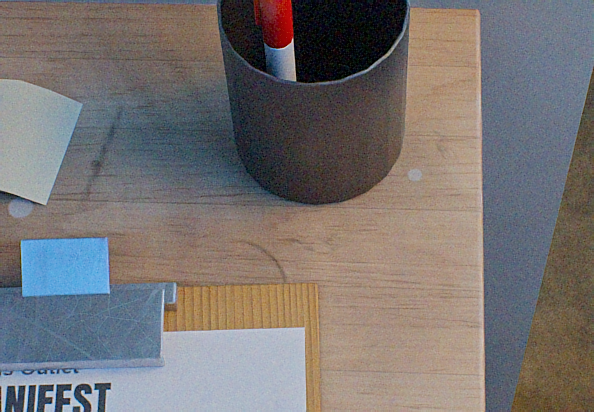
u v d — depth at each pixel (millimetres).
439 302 643
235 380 624
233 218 670
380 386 624
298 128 614
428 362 628
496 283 1039
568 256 1719
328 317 642
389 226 664
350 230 664
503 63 802
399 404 619
